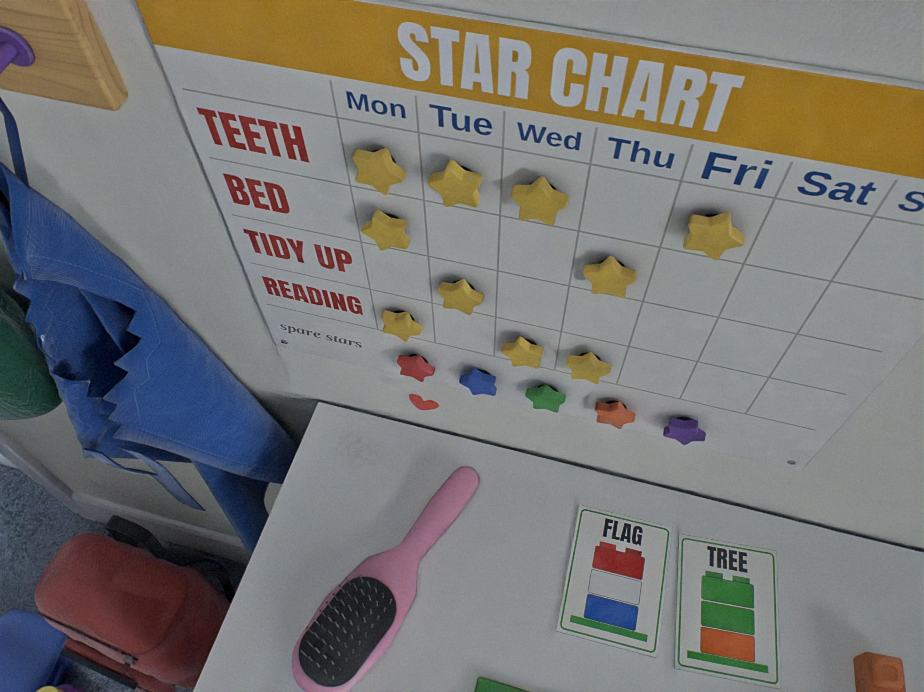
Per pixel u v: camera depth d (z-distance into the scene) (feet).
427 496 2.330
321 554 2.238
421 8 1.187
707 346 1.685
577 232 1.498
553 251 1.565
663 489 2.329
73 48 1.409
